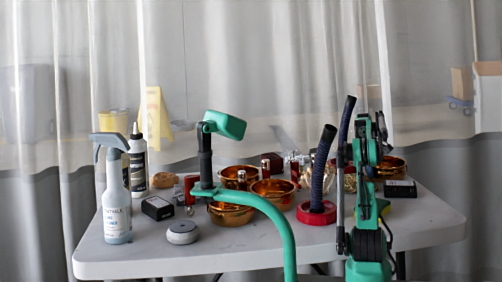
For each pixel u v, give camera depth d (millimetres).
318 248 952
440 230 972
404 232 970
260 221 1087
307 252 950
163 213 1125
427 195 1164
